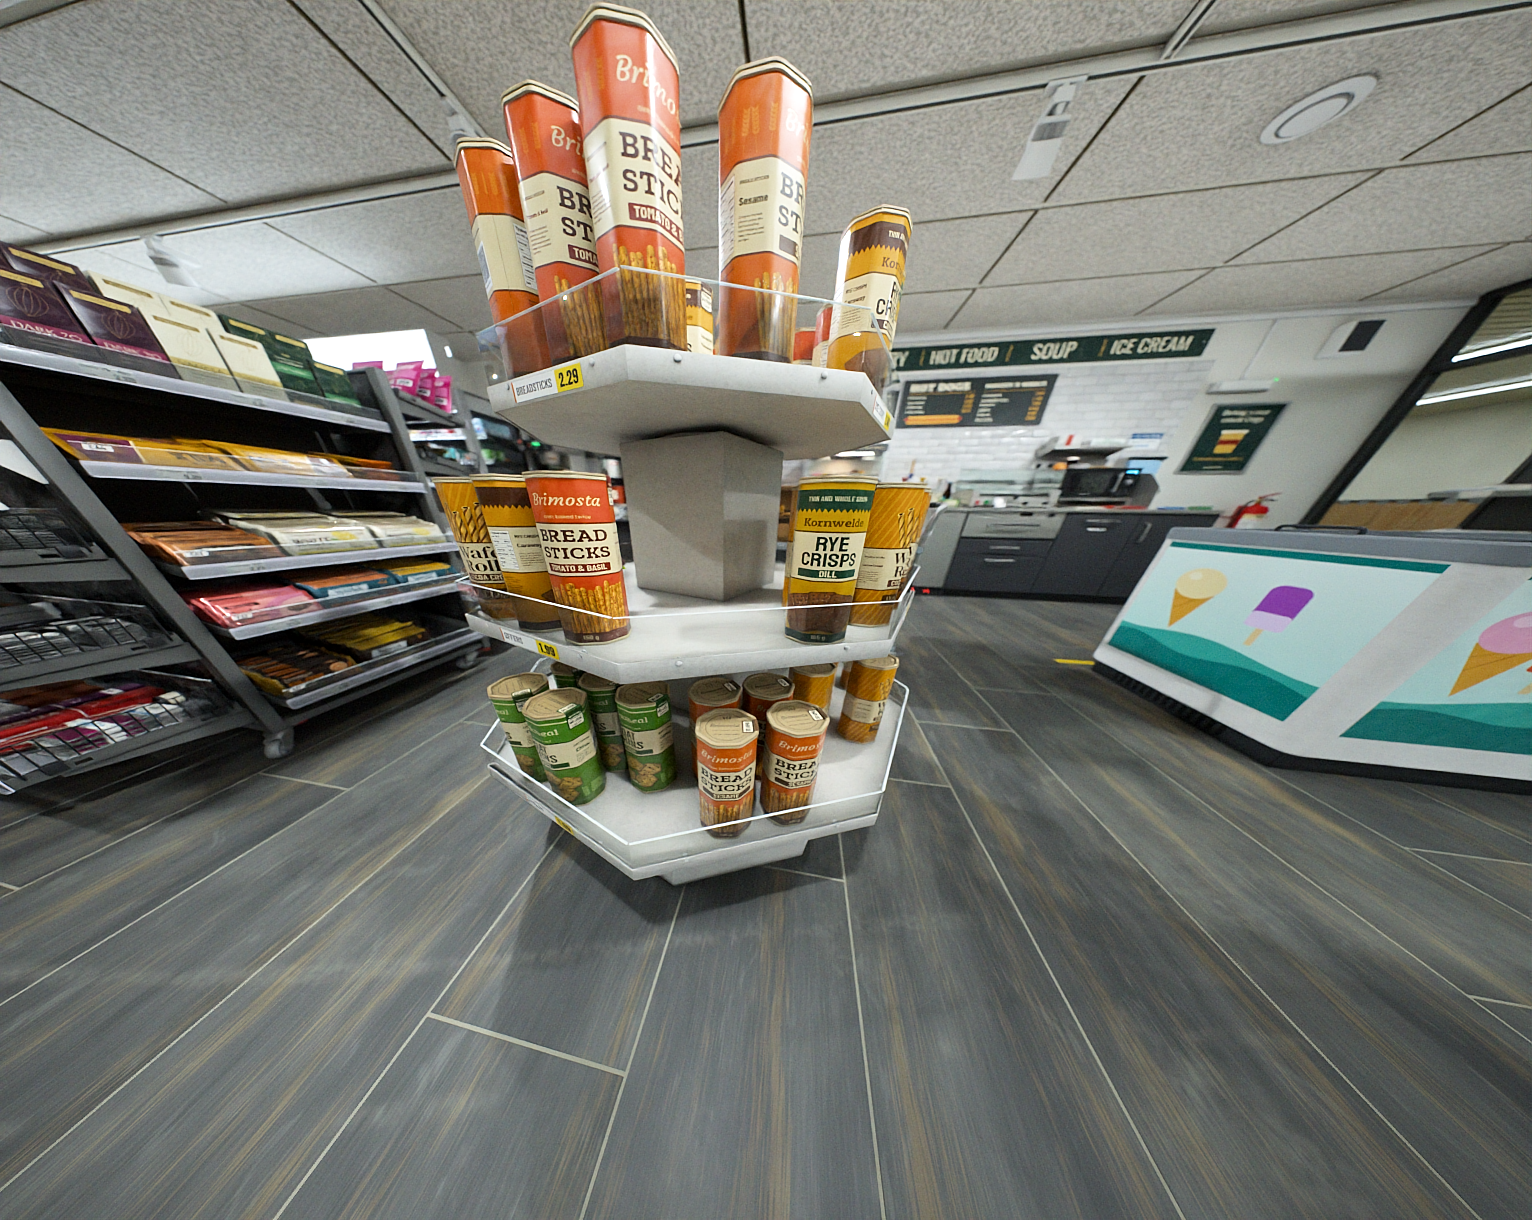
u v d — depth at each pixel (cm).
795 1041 46.1
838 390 34.0
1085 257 182.5
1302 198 147.0
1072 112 116.5
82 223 168.2
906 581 62.4
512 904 61.5
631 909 61.0
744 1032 46.8
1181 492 278.5
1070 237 169.3
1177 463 270.5
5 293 59.7
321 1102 40.9
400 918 59.2
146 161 137.2
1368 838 76.2
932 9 92.9
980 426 280.3
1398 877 68.0
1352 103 111.8
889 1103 41.3
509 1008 48.8
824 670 55.6
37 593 85.9
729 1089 42.2
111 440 70.3
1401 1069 44.4
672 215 27.1
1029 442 279.8
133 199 154.5
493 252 32.9
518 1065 43.8
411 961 53.7
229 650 104.4
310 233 172.7
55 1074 42.7
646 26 22.2
